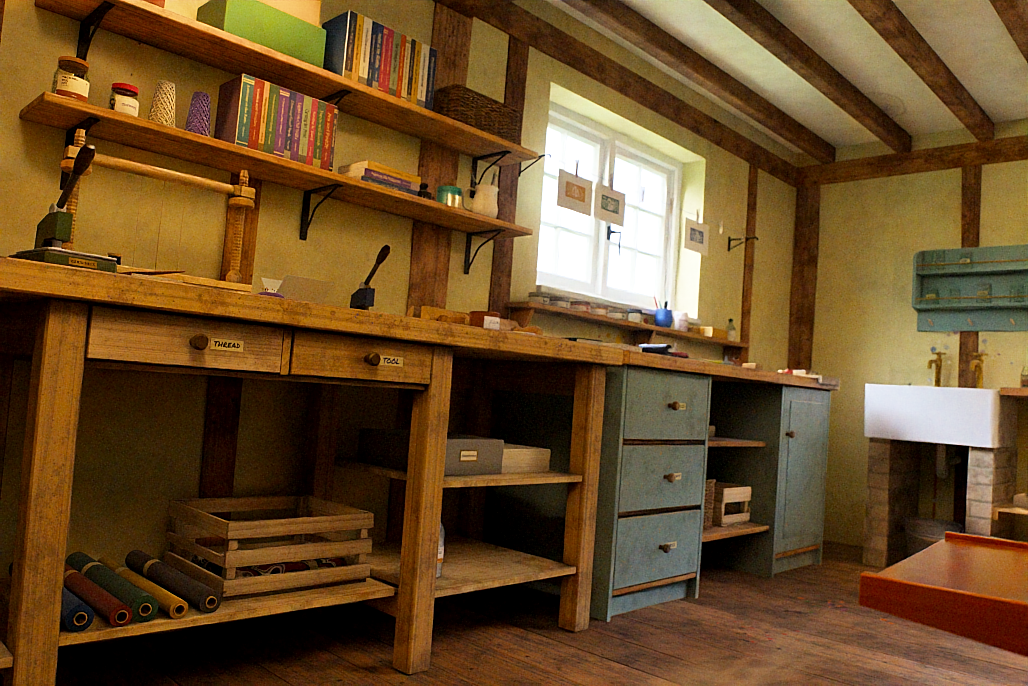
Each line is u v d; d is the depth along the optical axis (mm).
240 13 2020
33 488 1338
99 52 1957
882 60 3440
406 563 1976
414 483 1983
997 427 3441
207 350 1561
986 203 4033
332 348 1769
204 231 2164
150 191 2056
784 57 3280
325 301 2443
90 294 1366
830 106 4018
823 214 4651
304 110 2192
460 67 2821
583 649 2237
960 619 809
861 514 4334
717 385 3624
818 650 2366
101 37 1960
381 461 2259
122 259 2008
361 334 1799
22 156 1837
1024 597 836
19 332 1531
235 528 1764
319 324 1699
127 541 2022
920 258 4201
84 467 1946
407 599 1960
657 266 4058
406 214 2609
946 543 1183
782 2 3019
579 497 2424
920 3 2930
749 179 4362
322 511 2190
